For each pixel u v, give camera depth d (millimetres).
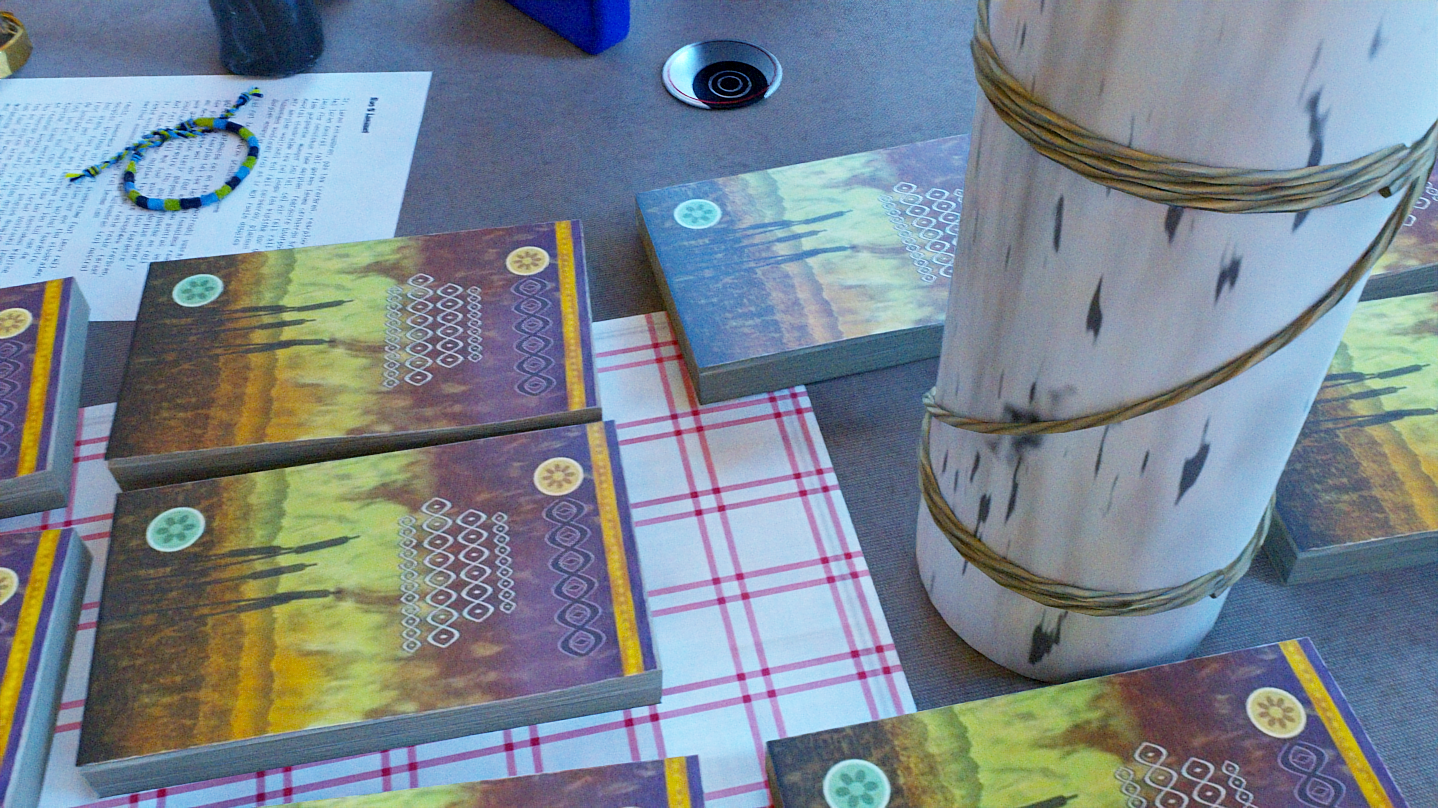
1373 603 467
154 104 666
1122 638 424
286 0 653
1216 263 309
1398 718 439
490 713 433
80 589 477
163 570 462
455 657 439
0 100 671
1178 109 283
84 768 417
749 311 533
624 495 479
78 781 433
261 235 602
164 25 710
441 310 542
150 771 423
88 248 599
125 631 446
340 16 712
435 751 438
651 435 521
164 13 718
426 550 466
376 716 425
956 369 393
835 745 414
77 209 616
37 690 434
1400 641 457
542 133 645
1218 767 409
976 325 370
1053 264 330
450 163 632
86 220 611
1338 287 322
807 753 412
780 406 529
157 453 494
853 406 530
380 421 505
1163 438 354
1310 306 325
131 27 710
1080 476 372
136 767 420
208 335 535
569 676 433
